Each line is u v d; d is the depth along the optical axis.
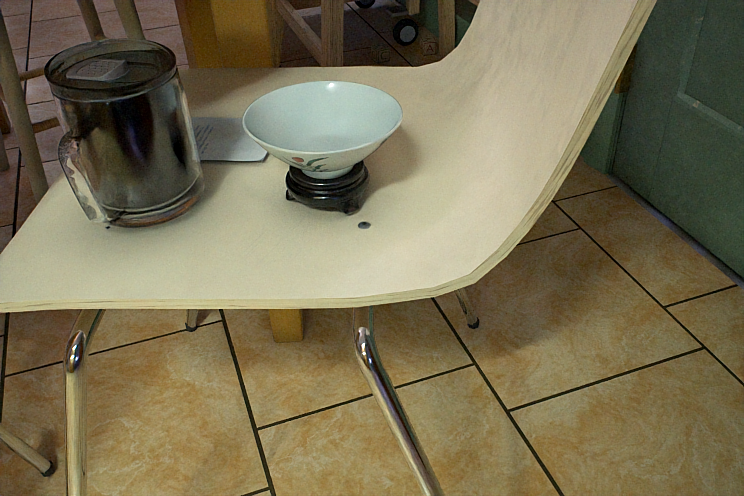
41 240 0.548
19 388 1.029
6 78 1.203
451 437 0.935
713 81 1.135
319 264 0.510
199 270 0.507
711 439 0.920
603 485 0.871
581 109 0.401
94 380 1.036
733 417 0.947
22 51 2.084
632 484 0.871
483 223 0.508
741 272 1.159
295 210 0.568
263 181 0.604
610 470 0.888
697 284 1.163
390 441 0.934
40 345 1.098
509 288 1.170
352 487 0.880
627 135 1.355
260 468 0.906
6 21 2.299
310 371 1.037
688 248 1.240
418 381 1.017
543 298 1.148
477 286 1.177
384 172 0.610
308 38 1.411
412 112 0.697
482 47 0.686
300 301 0.482
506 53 0.616
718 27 1.100
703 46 1.138
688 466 0.889
